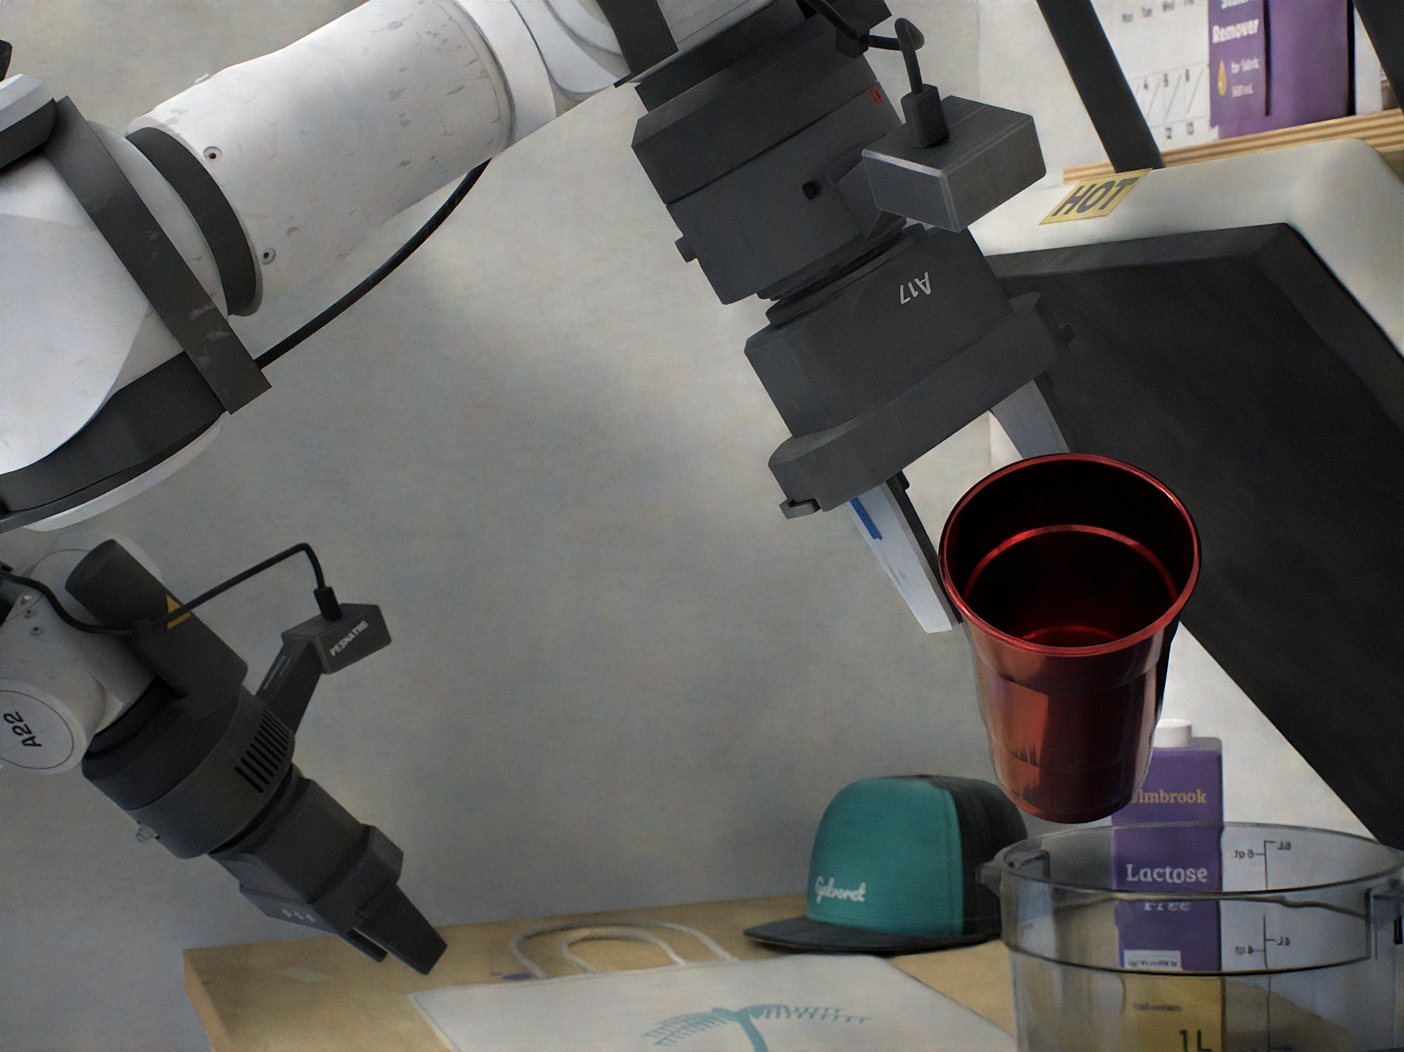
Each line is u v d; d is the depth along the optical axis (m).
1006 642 0.990
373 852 1.483
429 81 0.934
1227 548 1.246
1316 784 2.078
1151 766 1.865
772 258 0.996
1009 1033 2.014
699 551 2.585
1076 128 2.431
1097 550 1.066
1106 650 0.983
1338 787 1.406
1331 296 0.987
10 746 1.418
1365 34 1.957
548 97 0.951
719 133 0.987
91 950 2.453
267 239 0.902
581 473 2.551
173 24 2.435
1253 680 1.373
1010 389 1.028
